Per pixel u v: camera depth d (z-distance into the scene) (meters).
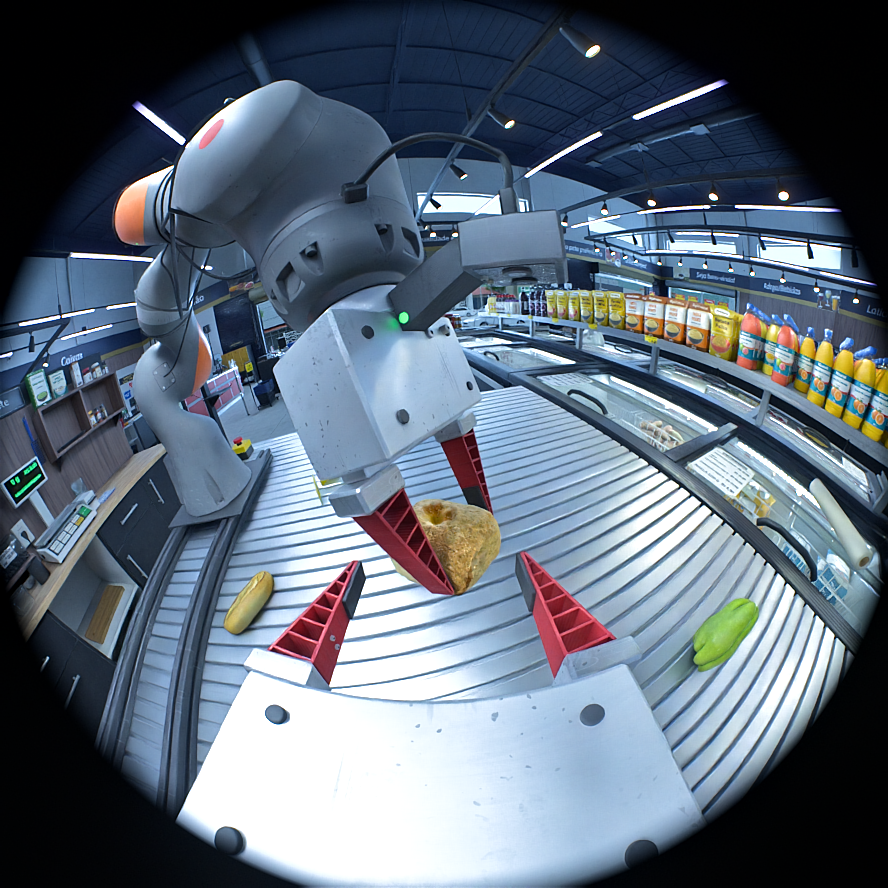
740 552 0.289
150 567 0.757
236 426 3.973
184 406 3.598
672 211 6.559
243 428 3.807
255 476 0.643
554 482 0.584
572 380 1.463
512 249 0.081
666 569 0.327
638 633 0.262
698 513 0.405
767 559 0.272
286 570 0.424
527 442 0.750
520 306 2.412
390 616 0.349
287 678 0.057
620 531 0.427
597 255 8.553
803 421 1.082
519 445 0.741
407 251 0.115
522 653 0.278
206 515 0.498
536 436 0.775
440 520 0.181
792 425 0.748
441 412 0.136
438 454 0.753
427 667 0.275
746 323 0.537
